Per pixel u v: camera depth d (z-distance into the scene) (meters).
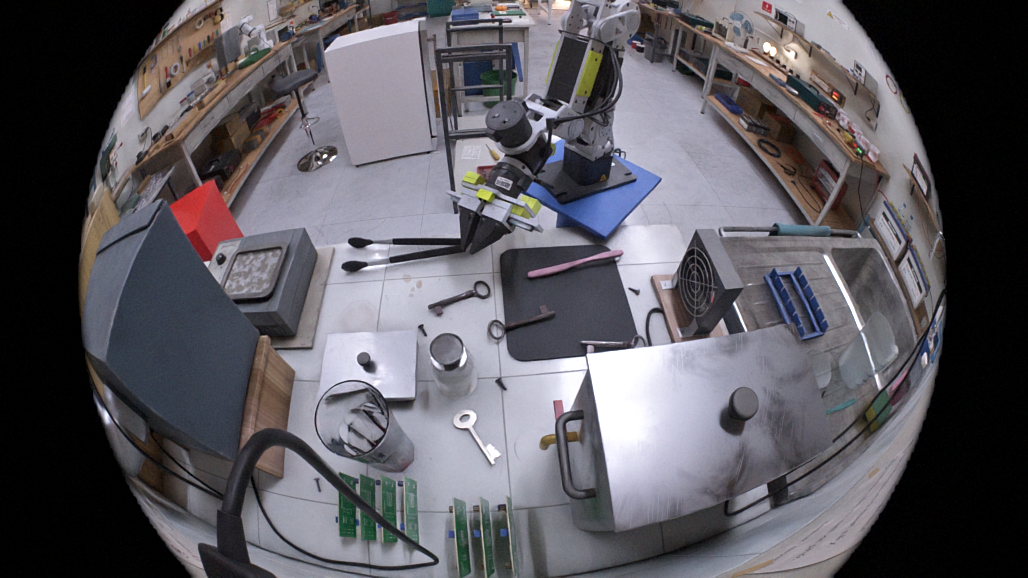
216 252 0.590
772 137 2.362
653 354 0.330
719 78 3.010
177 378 0.255
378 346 0.547
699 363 0.322
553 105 0.581
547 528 0.413
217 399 0.325
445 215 1.942
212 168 1.921
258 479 0.419
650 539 0.392
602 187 0.764
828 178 1.751
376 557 0.374
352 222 1.925
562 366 0.562
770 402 0.290
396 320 0.611
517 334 0.593
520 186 0.583
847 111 1.552
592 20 0.523
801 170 2.045
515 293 0.641
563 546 0.396
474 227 0.603
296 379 0.535
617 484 0.258
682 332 0.578
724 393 0.301
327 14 3.487
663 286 0.638
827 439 0.253
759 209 2.053
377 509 0.420
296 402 0.510
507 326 0.592
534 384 0.545
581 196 0.748
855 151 1.217
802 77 1.962
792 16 1.680
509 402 0.527
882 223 1.224
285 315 0.537
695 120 2.772
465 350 0.481
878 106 1.118
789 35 1.872
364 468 0.456
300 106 1.993
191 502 0.350
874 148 1.256
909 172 0.899
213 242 1.255
